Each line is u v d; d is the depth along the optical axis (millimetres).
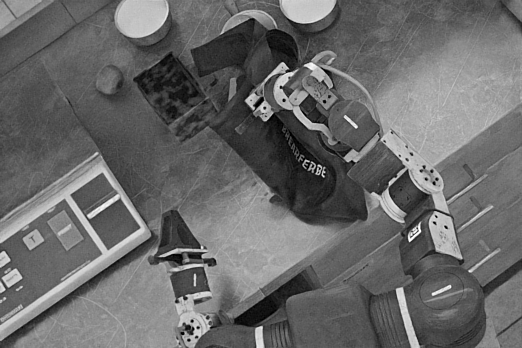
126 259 2056
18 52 2269
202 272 1866
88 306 2027
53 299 2011
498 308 2815
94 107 2217
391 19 2183
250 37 2076
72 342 2000
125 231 2020
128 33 2263
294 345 1578
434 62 2124
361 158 1765
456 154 2046
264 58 1977
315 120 1815
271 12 2240
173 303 2000
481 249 2512
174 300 1842
